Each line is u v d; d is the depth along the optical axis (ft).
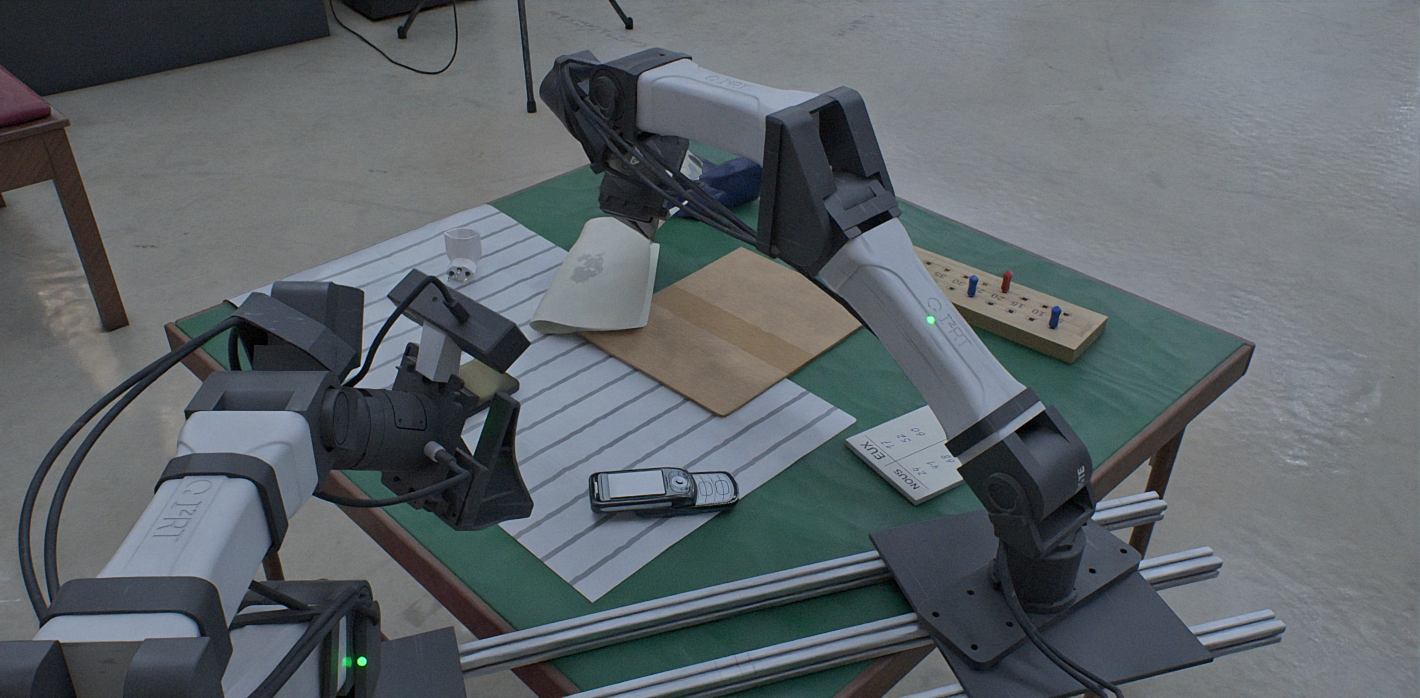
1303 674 6.048
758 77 12.586
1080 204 10.234
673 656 3.081
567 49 13.187
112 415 2.219
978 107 11.963
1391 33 13.663
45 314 8.606
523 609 3.210
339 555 6.625
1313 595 6.493
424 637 3.017
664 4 14.488
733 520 3.508
